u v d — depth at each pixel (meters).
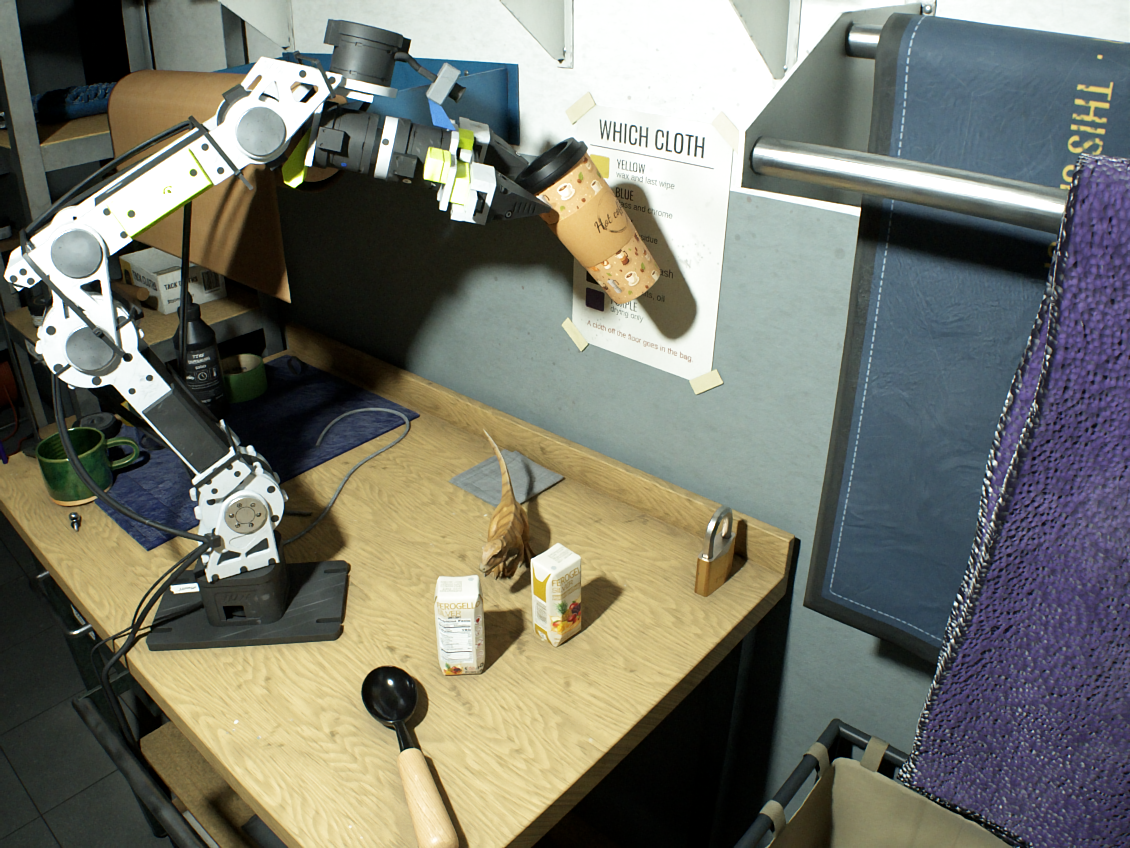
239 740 0.750
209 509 0.813
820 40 0.559
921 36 0.542
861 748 1.030
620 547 1.027
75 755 1.732
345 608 0.922
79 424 1.234
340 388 1.401
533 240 1.092
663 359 1.019
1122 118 0.475
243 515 0.824
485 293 1.189
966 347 0.598
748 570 0.987
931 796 0.576
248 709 0.785
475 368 1.263
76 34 2.423
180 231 1.038
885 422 0.665
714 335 0.958
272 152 0.702
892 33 0.554
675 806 1.335
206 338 1.237
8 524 2.513
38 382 3.160
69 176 2.559
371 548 1.021
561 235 0.827
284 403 1.352
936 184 0.461
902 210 0.595
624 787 1.410
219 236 0.970
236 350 1.785
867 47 0.579
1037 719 0.511
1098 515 0.442
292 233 1.470
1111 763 0.482
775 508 0.990
